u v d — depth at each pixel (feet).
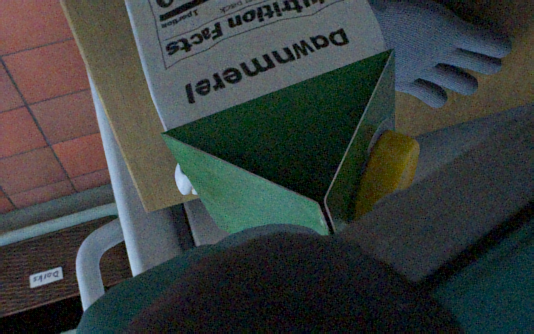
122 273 6.716
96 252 2.207
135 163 1.733
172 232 2.115
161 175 1.823
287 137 0.599
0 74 5.393
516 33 1.776
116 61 1.389
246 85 0.600
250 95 0.595
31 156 6.444
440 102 1.830
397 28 1.465
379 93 0.594
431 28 1.501
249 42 0.618
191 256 0.242
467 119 2.111
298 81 0.594
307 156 0.602
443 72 1.690
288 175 0.603
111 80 1.433
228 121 0.594
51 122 6.111
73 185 7.113
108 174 7.136
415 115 1.984
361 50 0.598
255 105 0.594
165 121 0.603
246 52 0.614
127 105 1.523
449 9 1.595
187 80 0.612
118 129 1.588
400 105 1.907
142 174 1.788
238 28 0.627
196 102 0.601
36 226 6.875
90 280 2.148
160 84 0.615
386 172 0.614
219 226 0.782
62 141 6.413
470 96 1.990
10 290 6.645
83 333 0.222
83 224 7.033
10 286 6.670
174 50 0.628
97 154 6.765
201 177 0.640
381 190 0.614
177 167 1.729
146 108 1.554
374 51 0.599
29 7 4.912
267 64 0.606
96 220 7.052
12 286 6.670
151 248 2.078
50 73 5.572
